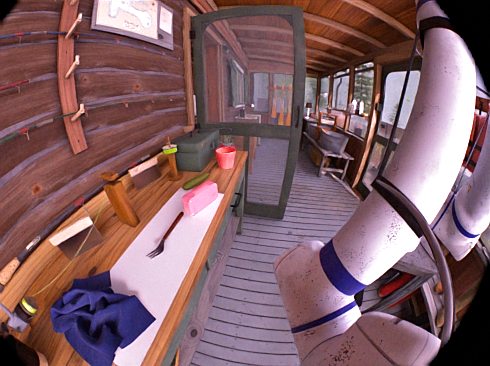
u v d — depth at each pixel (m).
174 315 0.209
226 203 0.535
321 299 0.118
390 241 0.077
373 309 0.341
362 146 1.709
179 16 0.666
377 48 0.833
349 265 0.106
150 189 0.625
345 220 1.363
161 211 0.493
